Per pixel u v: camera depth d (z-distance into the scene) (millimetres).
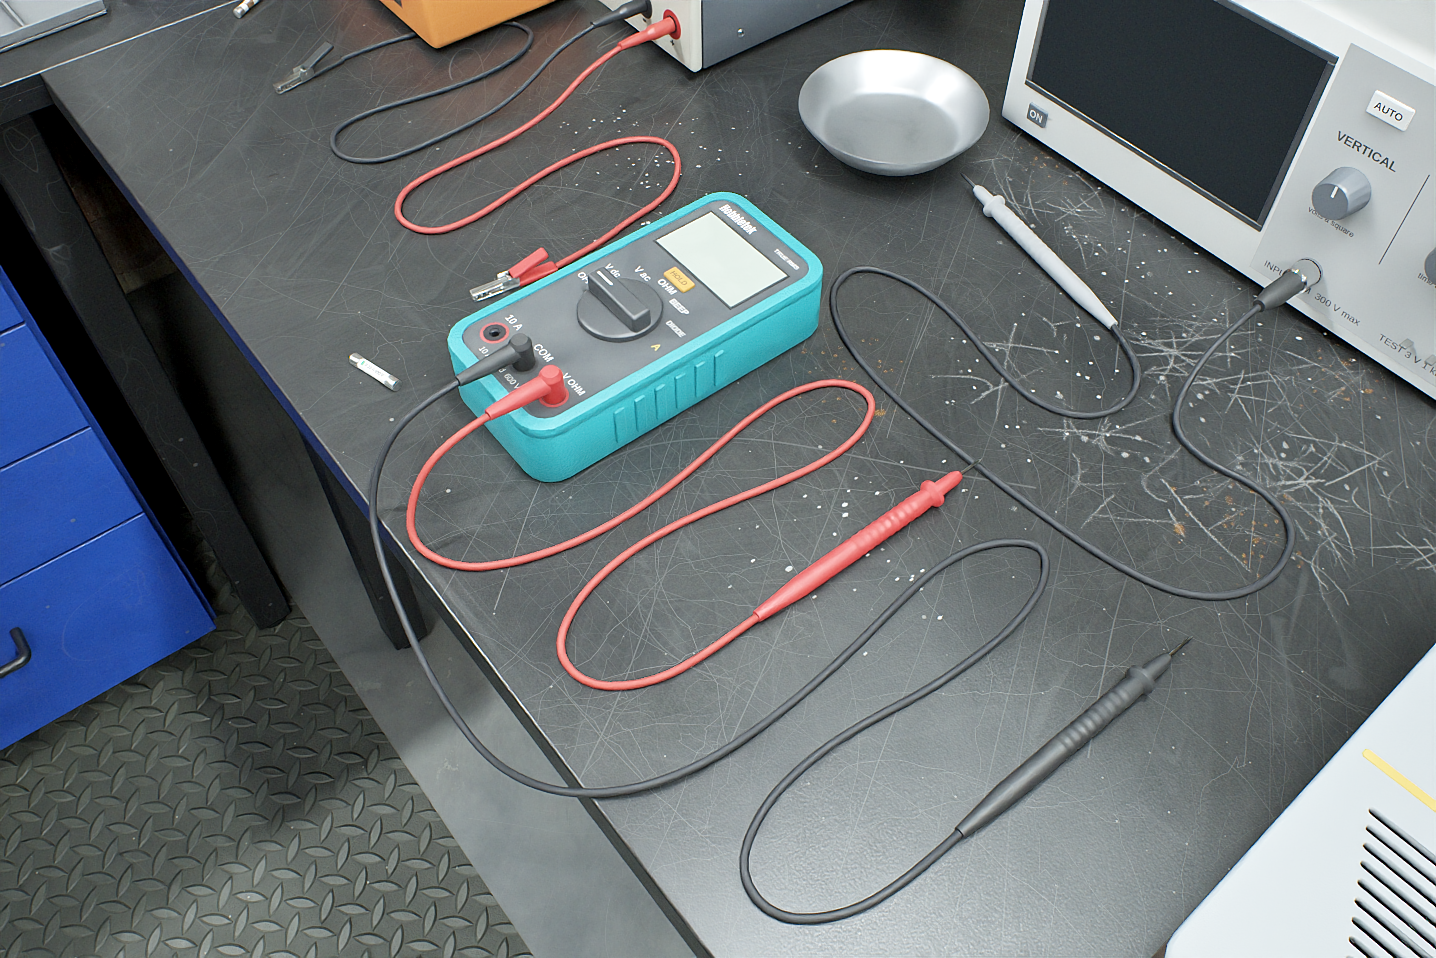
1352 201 579
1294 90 589
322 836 1251
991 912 463
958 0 847
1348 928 404
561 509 580
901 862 475
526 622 542
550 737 508
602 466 596
